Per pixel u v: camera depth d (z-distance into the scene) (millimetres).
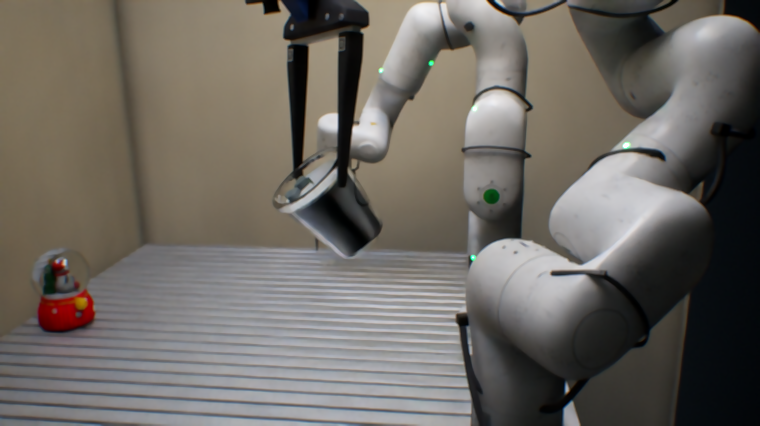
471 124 1001
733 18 608
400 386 970
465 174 1028
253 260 1550
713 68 602
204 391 964
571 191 631
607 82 743
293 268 1483
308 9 627
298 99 679
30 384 992
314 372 1015
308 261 1533
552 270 551
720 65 600
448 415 903
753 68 598
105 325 1197
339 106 599
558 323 519
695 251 541
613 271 523
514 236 1112
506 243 630
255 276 1441
